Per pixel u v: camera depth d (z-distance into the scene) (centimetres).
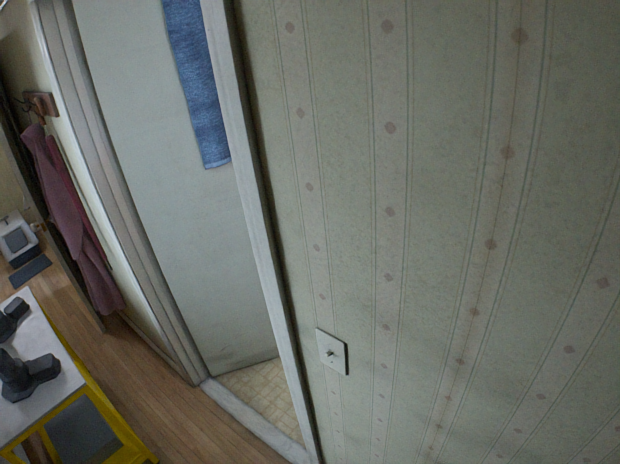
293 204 58.6
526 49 27.1
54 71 105.1
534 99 28.8
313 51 41.5
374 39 35.9
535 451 50.0
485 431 55.9
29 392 117.1
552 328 38.5
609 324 33.0
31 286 296.8
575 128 27.5
